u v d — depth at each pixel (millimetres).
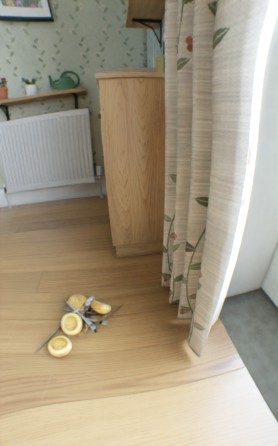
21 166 1470
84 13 1126
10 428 372
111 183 800
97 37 1202
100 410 397
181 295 577
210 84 323
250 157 358
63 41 1179
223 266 358
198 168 403
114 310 679
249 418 375
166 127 507
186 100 401
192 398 415
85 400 415
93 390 438
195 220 457
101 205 1578
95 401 414
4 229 1270
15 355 509
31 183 1550
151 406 404
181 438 352
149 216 894
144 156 771
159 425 370
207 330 439
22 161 1458
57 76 1285
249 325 593
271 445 345
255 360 481
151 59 1196
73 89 1224
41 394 423
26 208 1598
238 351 515
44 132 1391
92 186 1736
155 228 927
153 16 850
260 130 442
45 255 1002
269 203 550
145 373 484
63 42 1182
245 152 267
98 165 1679
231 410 387
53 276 859
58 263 945
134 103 672
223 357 507
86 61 1270
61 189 1700
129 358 528
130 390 440
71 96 1379
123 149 746
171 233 655
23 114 1367
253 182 508
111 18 1160
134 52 1289
